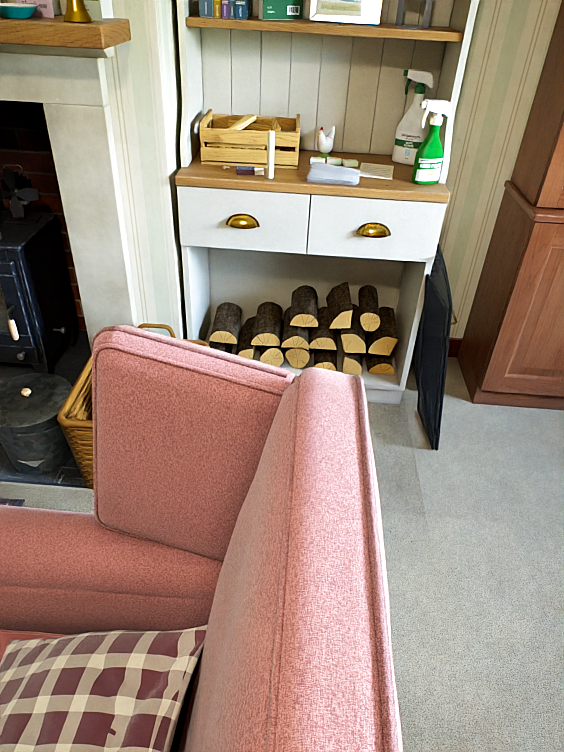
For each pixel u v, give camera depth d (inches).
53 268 80.61
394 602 56.33
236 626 16.21
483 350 80.00
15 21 47.97
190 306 74.05
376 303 78.38
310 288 82.45
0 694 27.37
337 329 90.47
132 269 70.75
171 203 65.38
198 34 66.25
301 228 65.75
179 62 64.14
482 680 50.42
